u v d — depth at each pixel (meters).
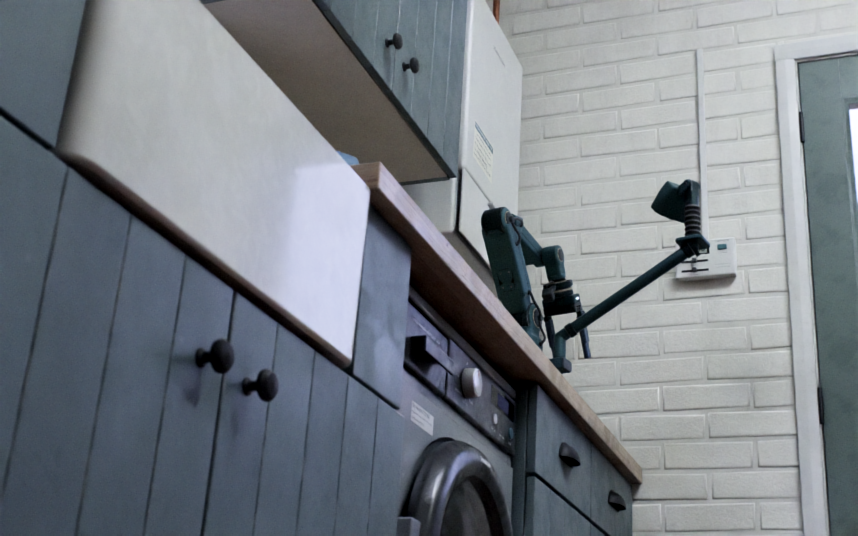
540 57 3.639
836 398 2.936
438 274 1.851
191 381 1.175
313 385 1.420
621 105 3.474
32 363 0.961
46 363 0.977
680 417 3.054
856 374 2.942
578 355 3.219
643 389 3.117
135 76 1.109
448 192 2.939
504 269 2.668
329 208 1.473
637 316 3.201
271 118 1.350
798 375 2.974
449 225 2.901
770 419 2.971
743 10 3.453
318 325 1.421
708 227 3.222
